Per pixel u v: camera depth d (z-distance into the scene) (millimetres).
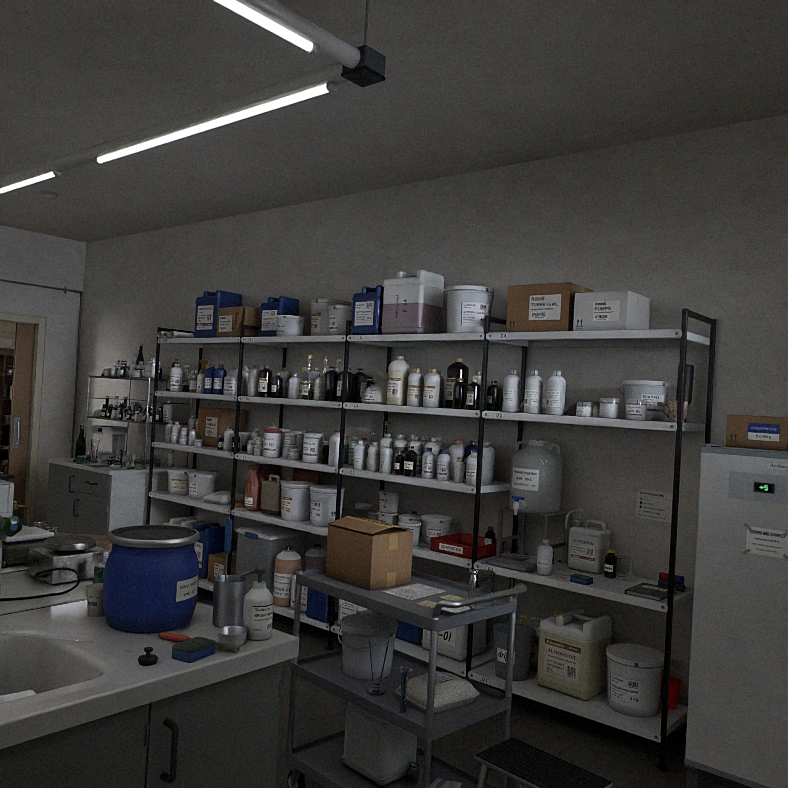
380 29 2919
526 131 3914
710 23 2740
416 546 4321
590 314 3691
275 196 5482
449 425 4671
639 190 3951
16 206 6254
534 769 2272
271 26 2023
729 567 2976
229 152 4528
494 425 4460
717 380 3656
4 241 7079
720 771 2963
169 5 2825
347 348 4644
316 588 2829
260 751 2006
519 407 3974
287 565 4968
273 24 2024
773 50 2914
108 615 2041
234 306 5817
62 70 3469
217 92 3626
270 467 5404
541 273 4303
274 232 5816
